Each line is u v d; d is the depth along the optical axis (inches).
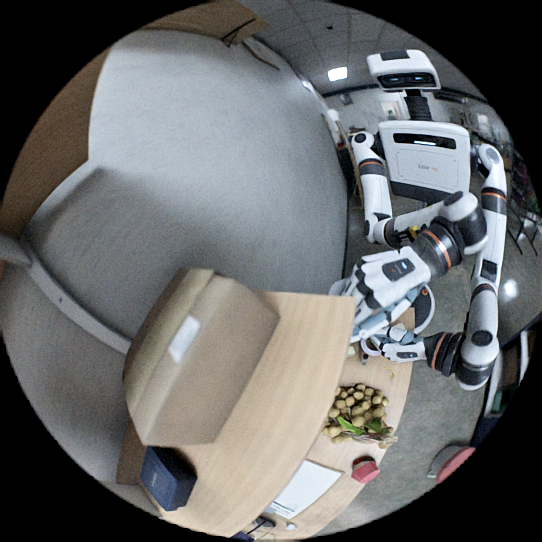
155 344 3.65
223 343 3.71
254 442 2.74
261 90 17.45
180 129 8.61
